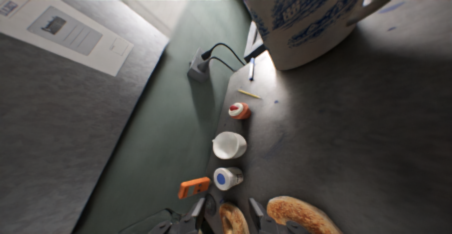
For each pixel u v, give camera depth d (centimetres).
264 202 18.7
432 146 9.4
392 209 9.8
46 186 15.8
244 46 63.8
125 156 23.4
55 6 16.2
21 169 14.4
